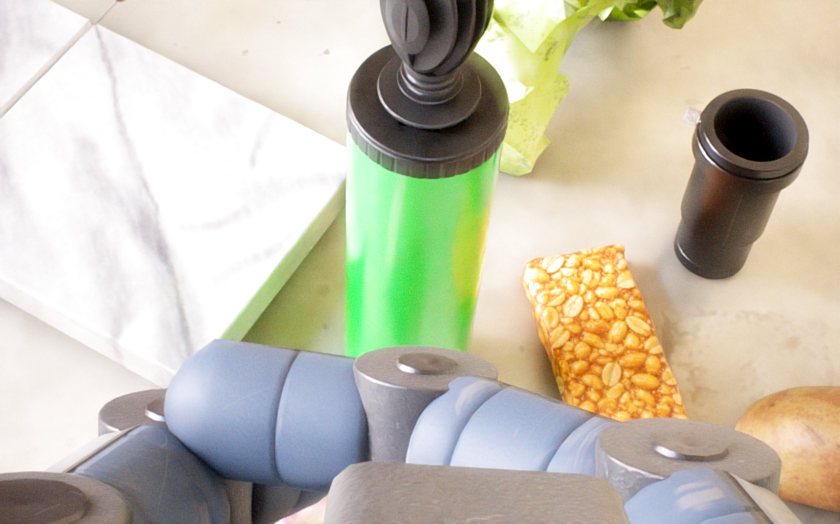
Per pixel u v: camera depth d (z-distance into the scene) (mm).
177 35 671
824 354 594
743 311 604
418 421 152
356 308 511
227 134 606
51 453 547
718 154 546
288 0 688
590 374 565
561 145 648
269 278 568
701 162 556
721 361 589
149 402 173
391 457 154
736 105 567
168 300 558
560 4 594
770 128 573
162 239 574
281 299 592
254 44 670
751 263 618
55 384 564
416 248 462
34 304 562
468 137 431
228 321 554
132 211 580
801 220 633
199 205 584
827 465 516
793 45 692
